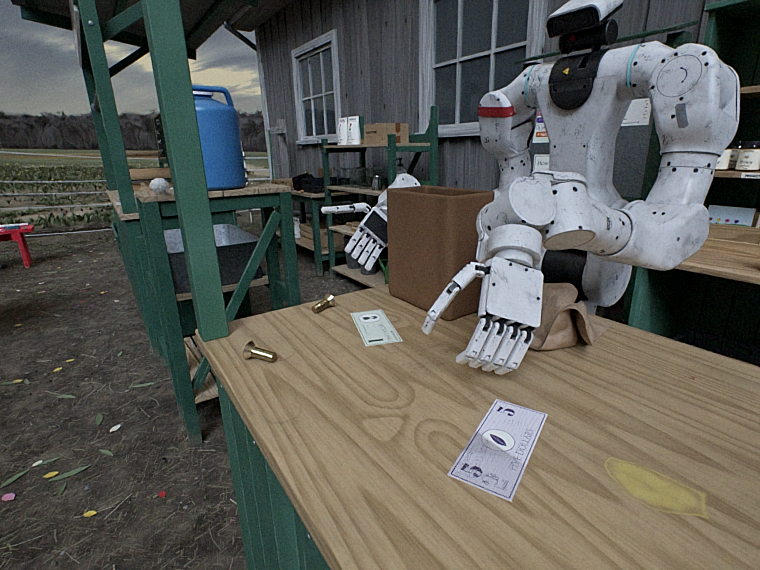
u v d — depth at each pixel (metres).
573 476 0.420
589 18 0.827
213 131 1.562
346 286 3.868
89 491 1.570
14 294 3.821
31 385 2.302
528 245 0.547
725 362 0.632
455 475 0.424
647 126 1.876
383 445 0.469
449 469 0.432
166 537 1.376
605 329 0.747
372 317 0.824
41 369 2.472
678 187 0.744
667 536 0.354
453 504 0.390
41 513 1.477
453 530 0.363
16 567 1.285
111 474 1.651
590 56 0.893
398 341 0.719
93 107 3.593
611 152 0.958
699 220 0.714
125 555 1.317
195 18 3.204
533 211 0.566
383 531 0.363
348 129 3.530
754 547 0.343
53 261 4.983
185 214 0.665
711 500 0.389
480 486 0.409
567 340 0.672
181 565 1.281
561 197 0.599
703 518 0.370
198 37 3.559
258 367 0.643
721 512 0.376
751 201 1.635
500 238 0.561
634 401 0.540
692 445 0.460
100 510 1.481
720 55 1.532
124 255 3.716
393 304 0.893
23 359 2.597
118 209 2.512
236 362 0.660
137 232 2.365
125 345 2.761
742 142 1.475
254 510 0.738
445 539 0.355
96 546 1.349
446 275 0.772
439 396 0.559
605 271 0.965
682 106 0.719
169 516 1.452
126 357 2.598
